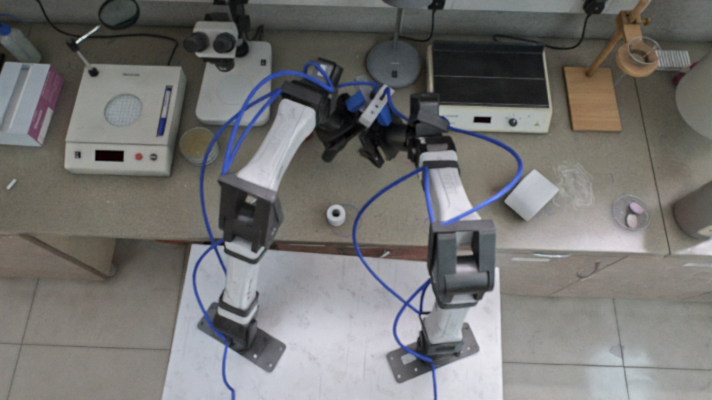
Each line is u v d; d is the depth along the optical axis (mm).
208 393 1096
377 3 1323
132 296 2110
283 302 1168
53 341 2043
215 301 1169
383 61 1429
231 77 1394
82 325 2066
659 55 1446
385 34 1491
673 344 2041
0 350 2031
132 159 1289
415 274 1192
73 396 1968
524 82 1353
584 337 2050
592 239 1263
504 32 1478
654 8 1369
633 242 1260
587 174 1328
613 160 1342
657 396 1970
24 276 2013
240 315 980
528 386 1983
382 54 1438
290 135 877
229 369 1114
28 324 2068
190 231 1270
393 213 1288
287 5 1408
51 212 1288
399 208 1293
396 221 1280
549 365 2011
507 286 1868
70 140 1293
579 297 2109
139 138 1296
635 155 1348
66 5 1439
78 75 1439
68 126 1379
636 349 2034
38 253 1658
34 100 1327
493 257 776
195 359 1122
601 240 1262
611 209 1292
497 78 1358
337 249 1471
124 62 1455
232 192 823
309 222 1279
